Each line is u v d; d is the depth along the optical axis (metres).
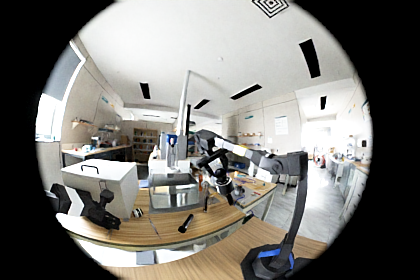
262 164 0.160
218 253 0.175
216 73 1.820
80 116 0.863
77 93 0.621
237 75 1.796
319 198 0.789
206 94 2.902
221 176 0.389
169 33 0.756
